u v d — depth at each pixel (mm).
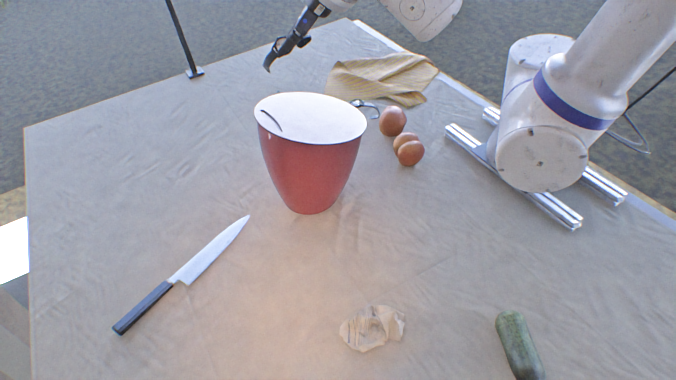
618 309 874
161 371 888
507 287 935
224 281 1027
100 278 1074
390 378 828
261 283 1011
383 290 963
